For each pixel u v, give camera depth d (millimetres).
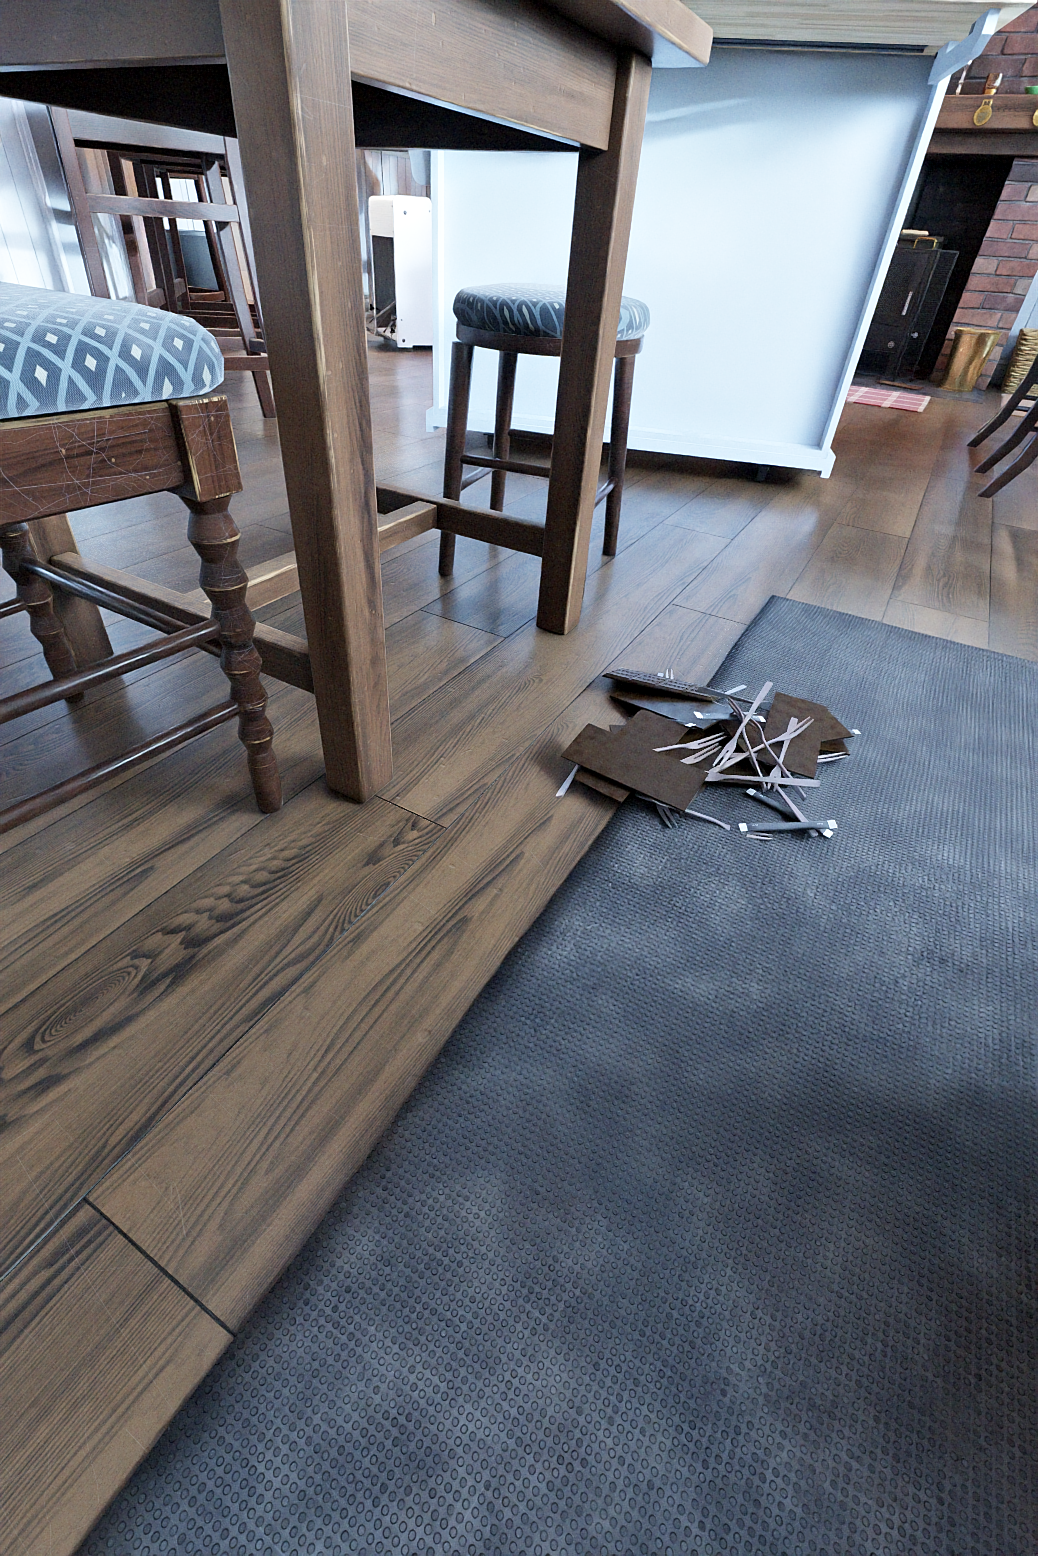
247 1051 568
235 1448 383
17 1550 351
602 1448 392
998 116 3234
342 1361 415
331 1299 438
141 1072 549
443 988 626
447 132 900
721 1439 398
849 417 3005
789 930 700
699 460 2237
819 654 1190
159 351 488
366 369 574
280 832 772
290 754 885
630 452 2267
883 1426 406
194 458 538
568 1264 461
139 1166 495
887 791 893
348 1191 488
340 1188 491
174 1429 387
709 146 1637
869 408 3218
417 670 1071
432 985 628
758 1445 396
